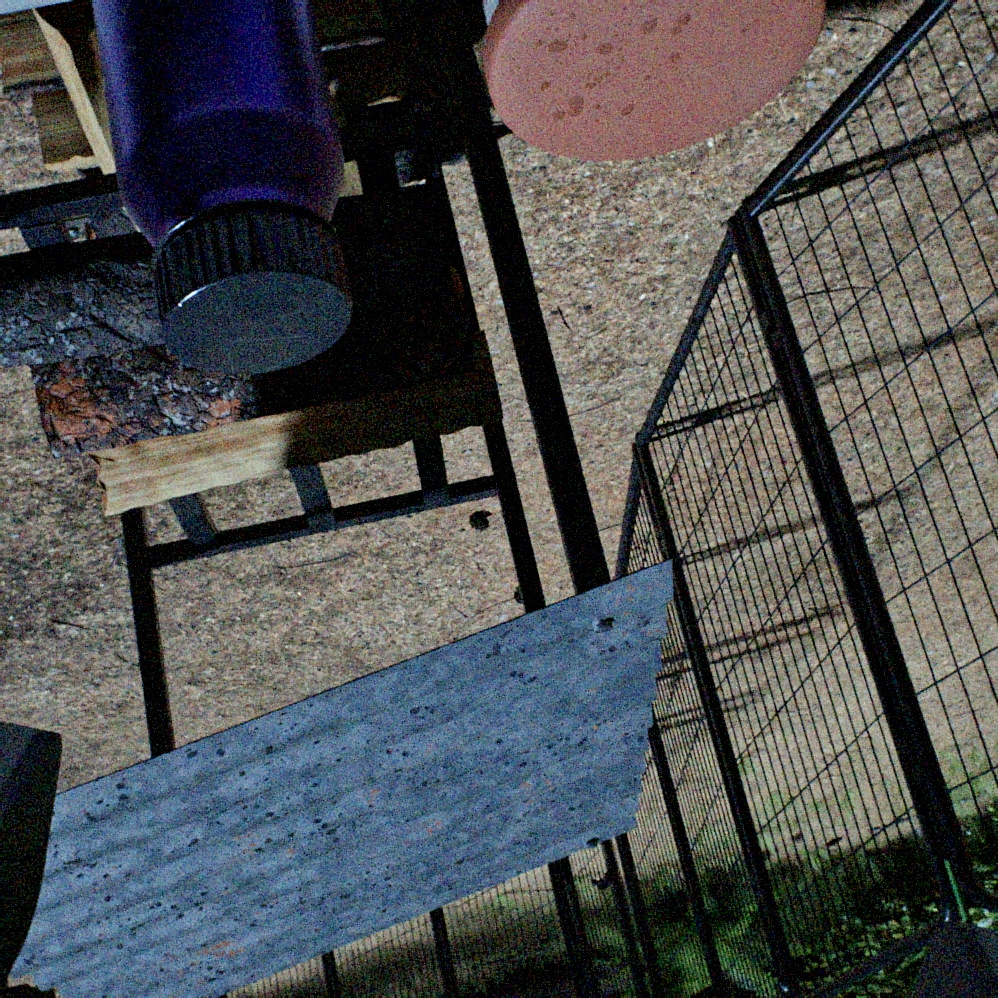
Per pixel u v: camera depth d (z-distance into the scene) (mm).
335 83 1568
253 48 515
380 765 1178
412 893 1581
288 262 490
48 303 1249
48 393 1361
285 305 505
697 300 2470
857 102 2064
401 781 1243
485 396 1501
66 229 1267
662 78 545
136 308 1257
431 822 1380
